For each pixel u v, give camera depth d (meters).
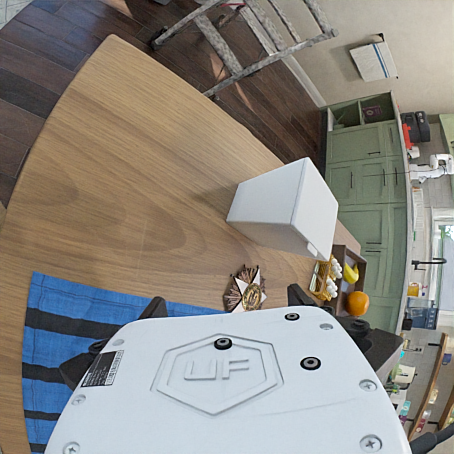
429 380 1.224
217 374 0.062
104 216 0.183
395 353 0.077
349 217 1.830
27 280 0.136
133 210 0.202
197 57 1.190
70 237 0.163
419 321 1.355
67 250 0.161
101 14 0.753
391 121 1.714
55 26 0.612
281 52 0.864
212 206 0.266
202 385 0.057
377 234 1.611
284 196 0.222
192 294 0.246
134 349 0.077
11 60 0.518
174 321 0.099
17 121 0.600
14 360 0.117
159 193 0.220
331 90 2.088
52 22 0.595
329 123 2.280
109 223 0.187
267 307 0.339
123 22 0.845
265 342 0.076
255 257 0.318
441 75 1.236
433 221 1.680
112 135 0.186
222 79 1.332
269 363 0.063
